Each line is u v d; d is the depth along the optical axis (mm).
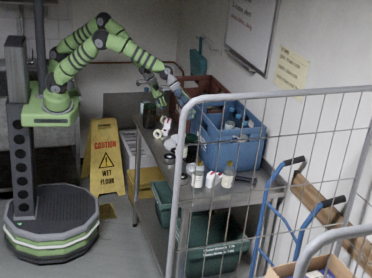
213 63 3506
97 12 3899
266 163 2814
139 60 2548
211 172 2607
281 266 1801
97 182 3954
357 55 2063
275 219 2813
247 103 3040
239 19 3041
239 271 3062
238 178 2694
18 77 2842
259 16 2800
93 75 4117
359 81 2062
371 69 1991
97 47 2546
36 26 2815
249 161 2782
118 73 4181
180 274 2706
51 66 3126
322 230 2387
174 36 4201
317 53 2322
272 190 2657
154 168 4025
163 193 3508
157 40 4166
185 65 4072
